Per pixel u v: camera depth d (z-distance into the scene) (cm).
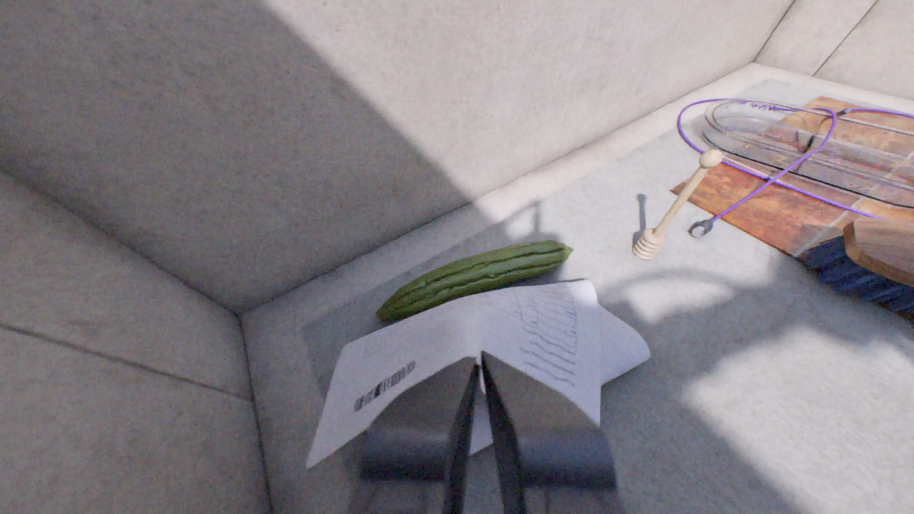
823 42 44.8
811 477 17.5
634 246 28.5
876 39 41.1
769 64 50.3
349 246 29.2
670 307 24.7
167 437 14.6
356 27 17.8
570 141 37.9
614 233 30.1
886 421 18.9
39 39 12.4
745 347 22.3
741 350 22.2
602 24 28.0
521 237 30.7
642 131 41.3
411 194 29.1
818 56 45.7
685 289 25.6
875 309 23.4
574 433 6.2
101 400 12.7
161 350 17.0
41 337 12.0
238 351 24.3
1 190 13.4
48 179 15.2
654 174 35.3
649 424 19.7
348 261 30.5
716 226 29.7
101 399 12.7
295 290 28.7
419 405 7.6
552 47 26.6
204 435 16.7
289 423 21.4
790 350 21.9
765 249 27.5
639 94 39.4
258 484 18.6
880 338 22.0
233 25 15.0
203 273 22.9
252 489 18.0
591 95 34.1
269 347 25.2
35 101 13.4
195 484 14.7
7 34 11.9
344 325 25.8
